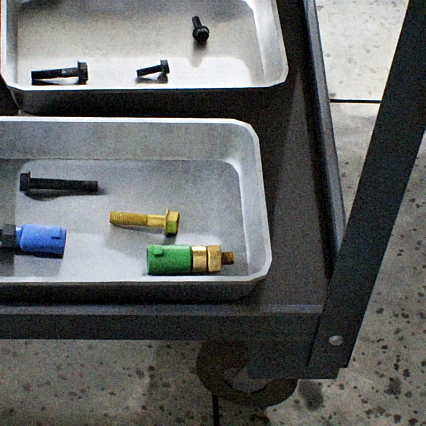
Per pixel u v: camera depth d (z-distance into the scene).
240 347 1.157
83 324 1.021
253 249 1.070
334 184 1.117
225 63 1.222
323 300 1.062
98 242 1.075
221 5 1.273
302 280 1.073
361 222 0.924
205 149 1.138
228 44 1.238
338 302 1.008
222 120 1.120
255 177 1.087
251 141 1.113
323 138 1.151
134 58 1.215
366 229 0.931
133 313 1.015
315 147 1.169
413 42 0.777
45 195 1.102
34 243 1.050
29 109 1.158
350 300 1.007
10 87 1.125
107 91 1.134
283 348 1.069
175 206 1.106
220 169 1.137
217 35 1.245
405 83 0.806
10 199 1.096
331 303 1.009
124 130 1.115
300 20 1.279
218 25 1.254
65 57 1.208
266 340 1.053
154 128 1.116
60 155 1.129
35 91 1.125
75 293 1.026
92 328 1.026
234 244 1.086
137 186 1.117
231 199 1.117
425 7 0.754
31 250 1.056
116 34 1.234
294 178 1.144
